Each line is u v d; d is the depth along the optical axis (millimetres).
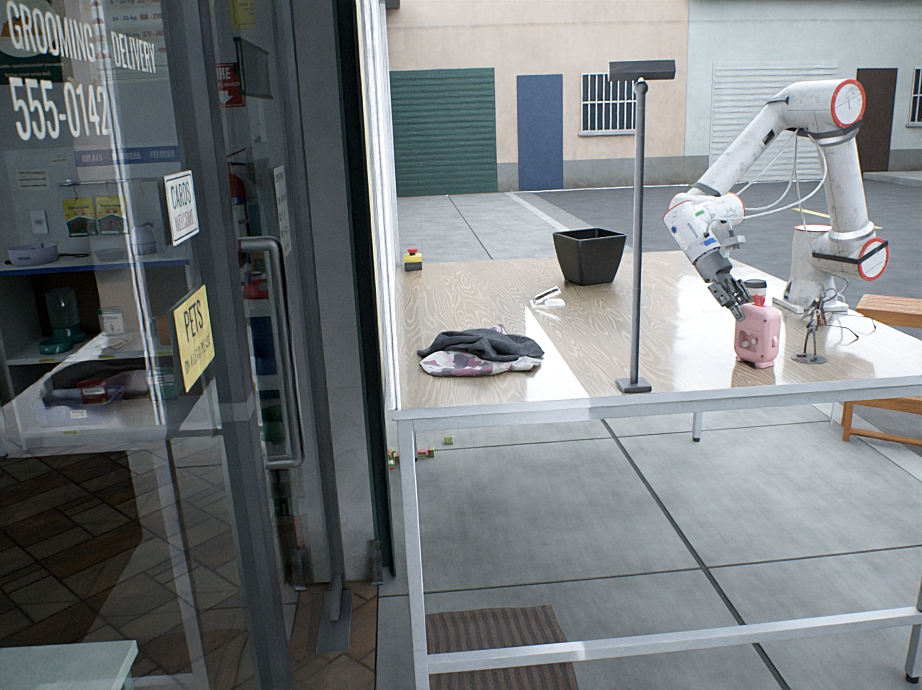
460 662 1731
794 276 2156
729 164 1911
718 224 1801
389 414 3781
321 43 1964
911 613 1809
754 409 3658
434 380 1693
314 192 2071
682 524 2672
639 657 2024
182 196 925
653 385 1610
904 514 2660
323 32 1956
